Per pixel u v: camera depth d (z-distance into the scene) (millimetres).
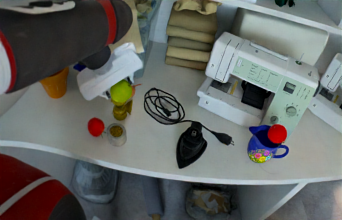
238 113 865
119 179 1176
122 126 677
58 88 648
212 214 1116
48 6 222
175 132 784
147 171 630
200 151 735
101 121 638
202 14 986
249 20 953
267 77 800
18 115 557
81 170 934
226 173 718
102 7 325
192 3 917
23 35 171
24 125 543
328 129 1044
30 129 542
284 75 790
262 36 996
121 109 717
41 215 279
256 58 795
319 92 1108
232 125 897
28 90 638
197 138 695
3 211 266
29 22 182
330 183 1643
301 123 1025
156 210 1042
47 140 543
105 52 511
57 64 228
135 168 618
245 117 866
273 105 822
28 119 562
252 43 841
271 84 803
